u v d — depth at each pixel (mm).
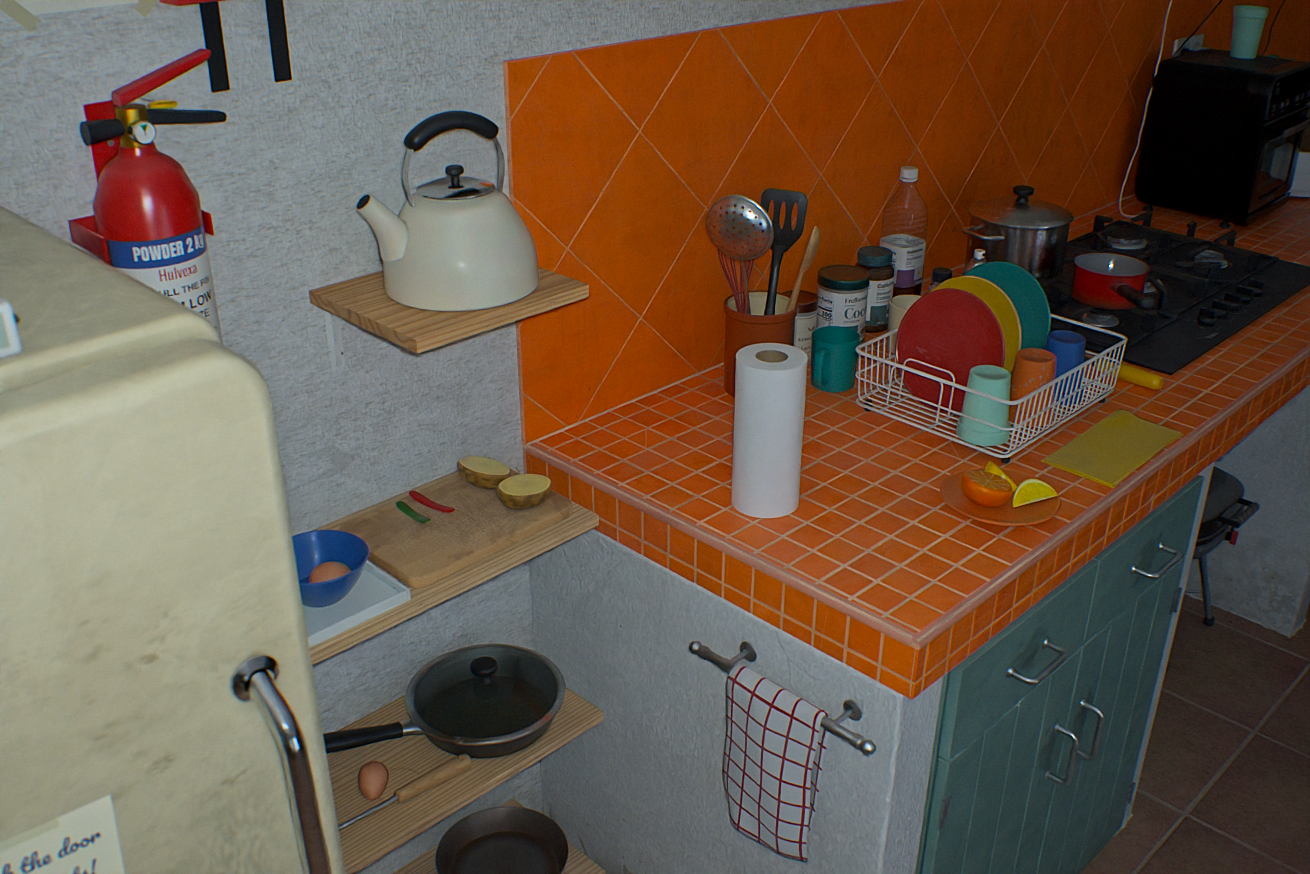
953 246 2686
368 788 1725
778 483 1731
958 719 1641
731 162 2085
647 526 1800
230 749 939
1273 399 2237
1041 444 1962
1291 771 2630
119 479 804
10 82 1260
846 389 2132
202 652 893
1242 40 2982
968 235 2503
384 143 1607
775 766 1658
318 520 1728
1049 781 2001
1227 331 2372
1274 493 2985
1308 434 2880
